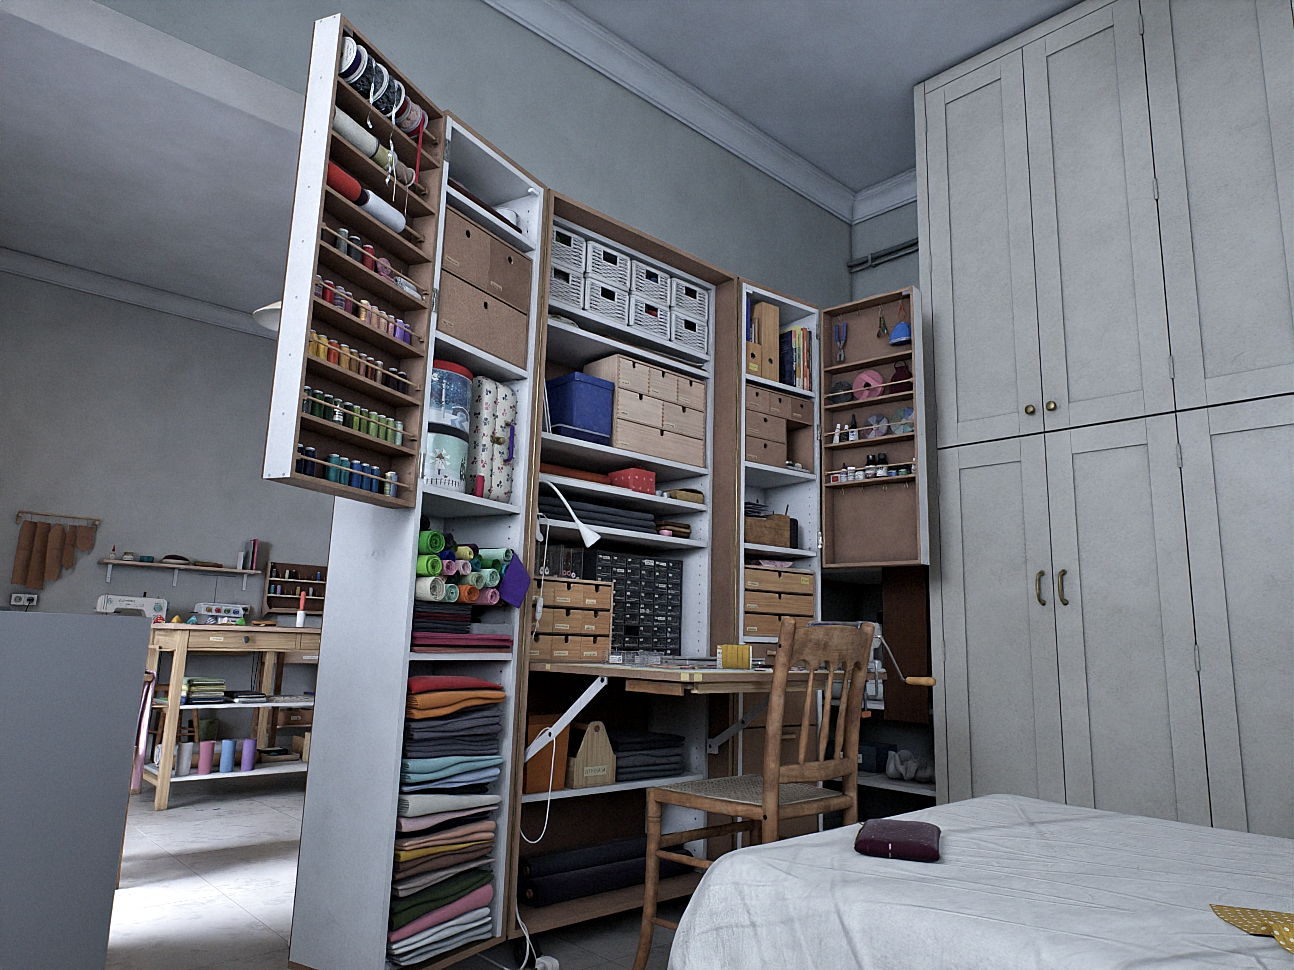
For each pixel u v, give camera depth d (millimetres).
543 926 2198
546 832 2670
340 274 1850
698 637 2891
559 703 2761
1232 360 2576
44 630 1869
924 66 3467
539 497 2507
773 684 1903
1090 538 2801
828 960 1167
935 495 3226
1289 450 2438
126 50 2346
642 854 2651
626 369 2774
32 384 5476
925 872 1307
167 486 5943
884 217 4392
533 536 2319
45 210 4887
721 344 3043
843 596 4099
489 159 2298
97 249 5373
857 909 1159
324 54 1787
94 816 1959
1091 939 1018
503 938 2112
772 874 1285
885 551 3029
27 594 5332
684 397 2947
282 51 2491
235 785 4602
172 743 3980
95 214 4917
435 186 2090
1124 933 1046
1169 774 2538
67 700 1911
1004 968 1000
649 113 3551
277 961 2164
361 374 1861
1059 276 2998
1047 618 2857
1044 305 3023
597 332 2795
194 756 4251
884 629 3320
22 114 3973
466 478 2239
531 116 3111
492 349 2242
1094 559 2782
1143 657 2635
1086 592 2786
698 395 2998
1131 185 2863
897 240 4312
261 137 4102
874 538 3065
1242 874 1352
